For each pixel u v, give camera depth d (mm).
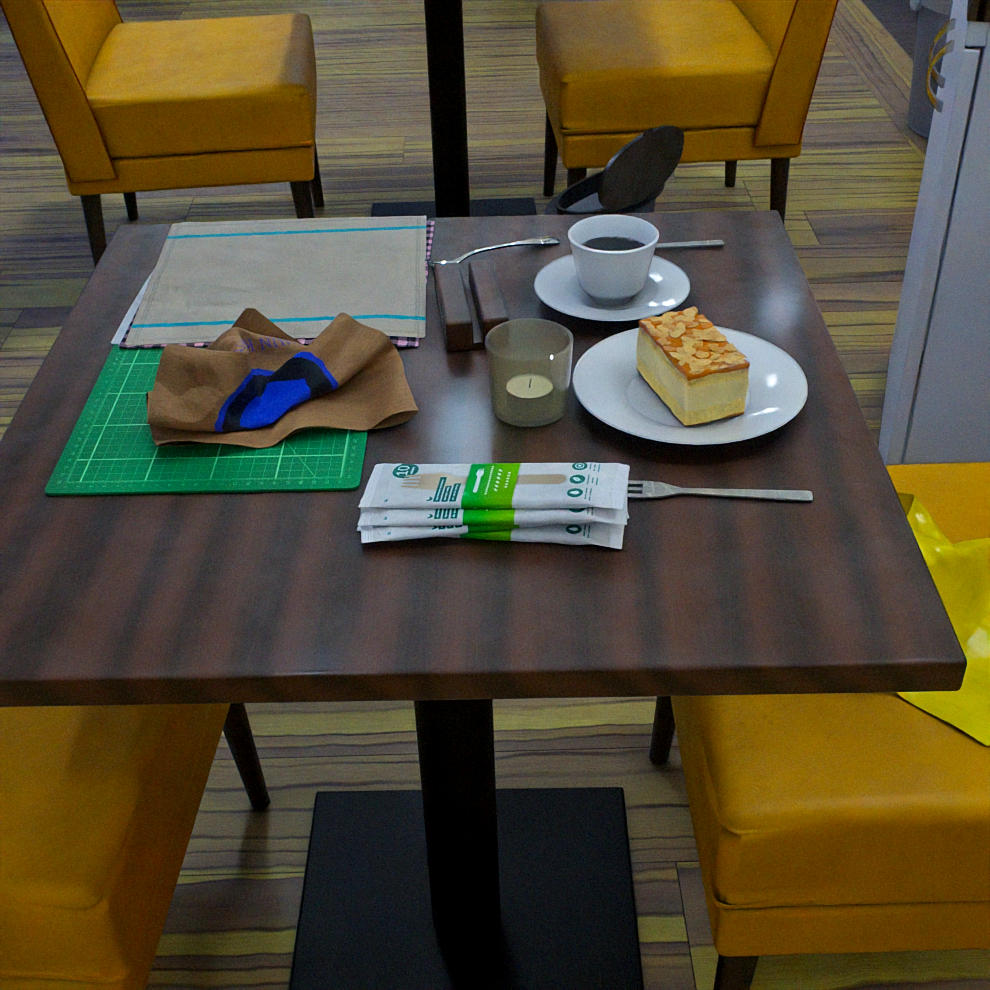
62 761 1155
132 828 1121
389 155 3518
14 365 2658
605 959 1499
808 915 1168
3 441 1061
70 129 2577
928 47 3396
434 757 1337
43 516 976
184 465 1021
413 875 1600
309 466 1015
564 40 2778
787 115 2667
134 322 1206
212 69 2684
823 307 2768
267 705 1859
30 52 2482
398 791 1709
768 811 1094
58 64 2500
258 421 1052
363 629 866
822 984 1480
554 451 1029
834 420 1054
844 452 1017
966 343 1669
